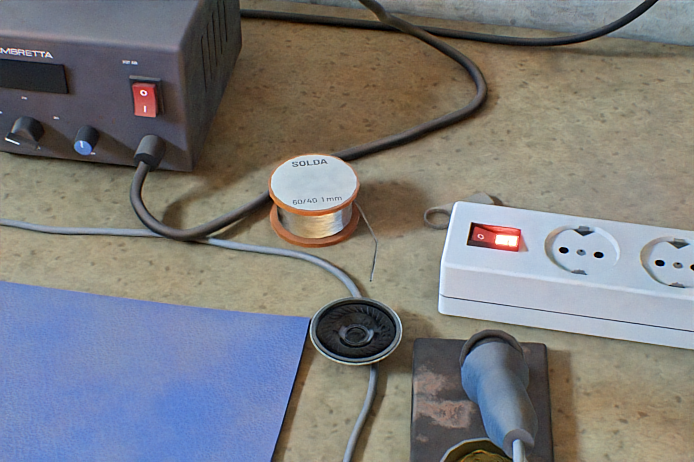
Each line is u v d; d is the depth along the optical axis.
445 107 0.905
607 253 0.746
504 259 0.739
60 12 0.810
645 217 0.824
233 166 0.860
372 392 0.716
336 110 0.903
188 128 0.822
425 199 0.836
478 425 0.692
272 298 0.773
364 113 0.901
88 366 0.731
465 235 0.753
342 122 0.894
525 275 0.730
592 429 0.702
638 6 0.897
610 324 0.740
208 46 0.844
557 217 0.764
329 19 0.974
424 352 0.729
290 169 0.814
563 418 0.708
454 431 0.689
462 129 0.888
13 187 0.845
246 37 0.966
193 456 0.685
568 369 0.733
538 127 0.889
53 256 0.799
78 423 0.701
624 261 0.737
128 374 0.727
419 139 0.880
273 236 0.812
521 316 0.750
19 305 0.765
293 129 0.888
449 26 0.977
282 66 0.940
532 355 0.727
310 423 0.705
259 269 0.791
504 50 0.954
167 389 0.719
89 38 0.790
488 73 0.934
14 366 0.731
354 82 0.926
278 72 0.935
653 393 0.720
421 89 0.920
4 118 0.839
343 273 0.782
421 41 0.963
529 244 0.747
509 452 0.510
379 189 0.843
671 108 0.904
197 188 0.844
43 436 0.695
